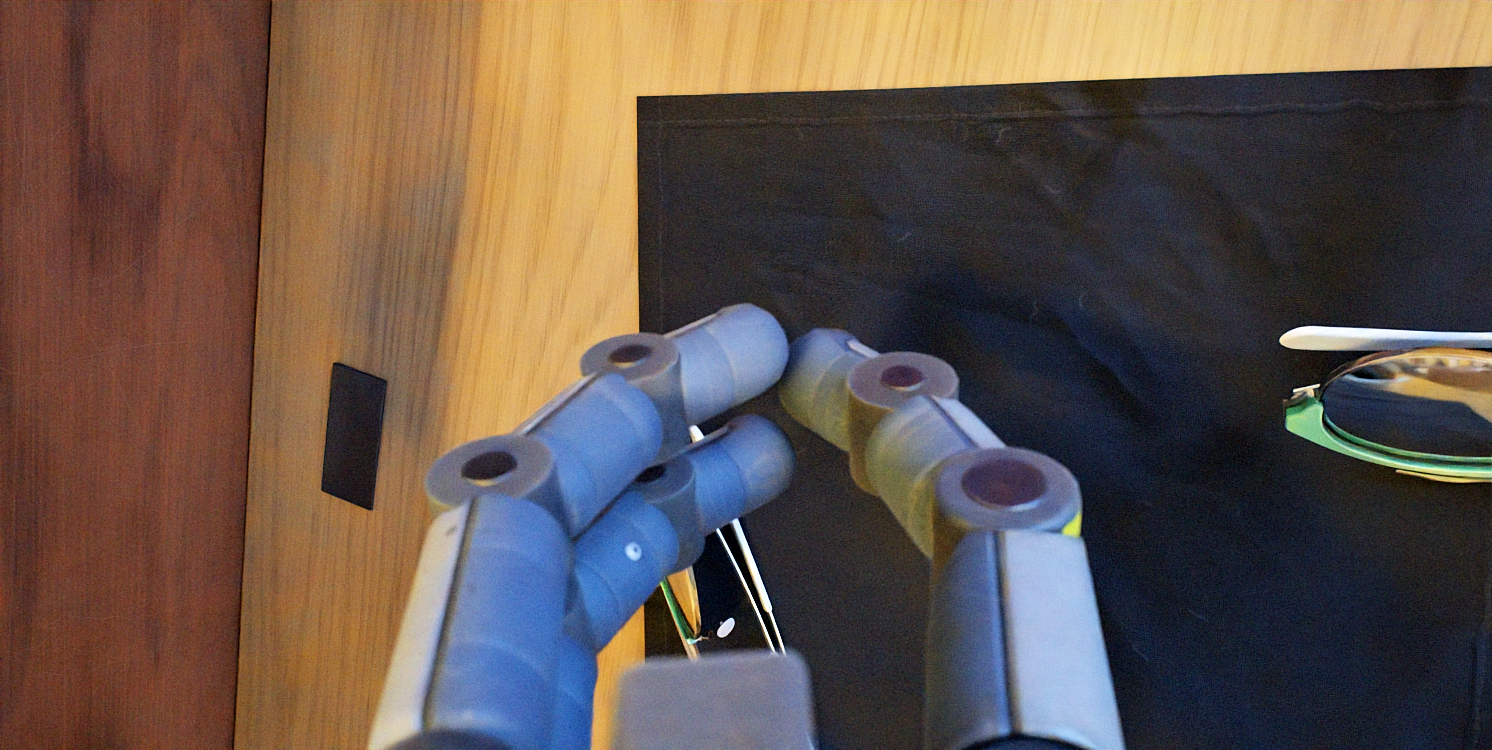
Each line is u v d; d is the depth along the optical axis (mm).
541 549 139
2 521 370
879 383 182
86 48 360
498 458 151
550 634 130
